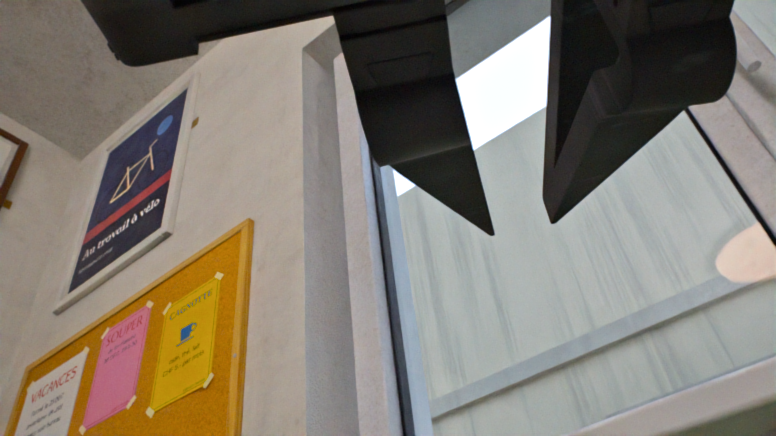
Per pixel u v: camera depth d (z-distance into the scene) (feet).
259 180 3.951
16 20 5.355
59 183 6.167
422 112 0.387
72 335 4.529
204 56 5.782
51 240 5.778
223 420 2.937
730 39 0.377
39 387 4.341
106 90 5.960
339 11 0.351
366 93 0.391
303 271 3.187
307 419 2.663
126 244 4.664
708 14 0.377
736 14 2.501
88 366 4.059
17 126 6.098
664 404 1.607
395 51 0.371
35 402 4.262
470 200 0.528
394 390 2.808
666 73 0.381
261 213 3.733
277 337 3.051
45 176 6.074
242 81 4.925
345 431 2.825
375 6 0.349
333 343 3.081
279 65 4.640
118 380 3.715
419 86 0.388
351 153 3.851
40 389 4.315
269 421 2.788
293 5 0.344
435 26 0.360
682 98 0.394
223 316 3.375
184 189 4.587
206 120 4.984
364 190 3.585
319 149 3.984
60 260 5.454
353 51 0.367
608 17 0.405
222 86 5.135
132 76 5.878
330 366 2.971
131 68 5.814
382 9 0.350
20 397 4.451
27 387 4.482
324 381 2.880
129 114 6.191
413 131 0.391
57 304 4.844
